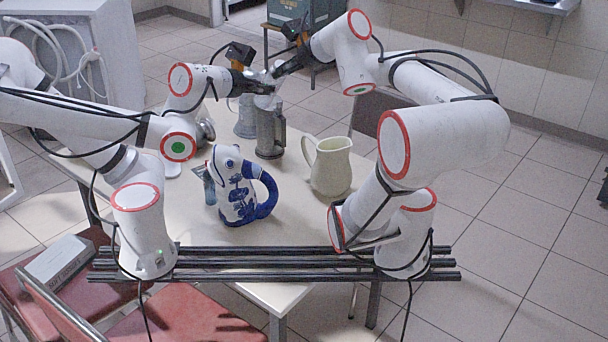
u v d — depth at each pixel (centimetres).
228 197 142.0
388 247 126.6
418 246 123.5
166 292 162.3
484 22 339.0
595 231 262.0
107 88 302.1
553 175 304.7
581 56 310.0
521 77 339.5
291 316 213.0
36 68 112.0
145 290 167.2
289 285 128.4
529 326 210.5
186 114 115.3
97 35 285.1
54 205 272.1
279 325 135.4
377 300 198.1
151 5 534.0
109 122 104.1
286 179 167.2
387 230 117.2
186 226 146.6
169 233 144.0
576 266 240.4
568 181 299.6
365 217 105.9
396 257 125.7
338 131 344.5
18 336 201.8
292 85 405.0
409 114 78.8
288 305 123.2
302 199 158.3
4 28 282.8
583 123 326.9
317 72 393.5
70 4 285.4
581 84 317.2
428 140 77.2
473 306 219.1
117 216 117.0
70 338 123.1
